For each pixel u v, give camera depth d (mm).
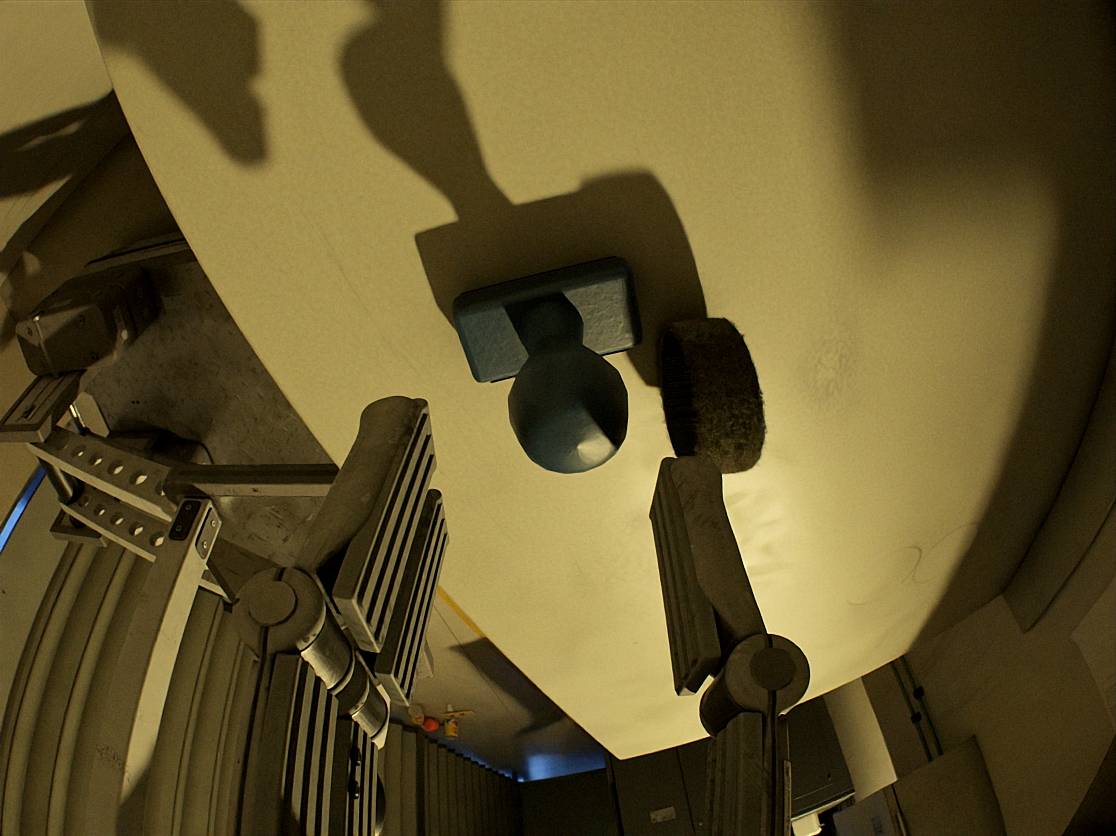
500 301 153
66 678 817
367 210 148
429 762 2488
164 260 728
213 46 106
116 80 102
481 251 161
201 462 947
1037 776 294
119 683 227
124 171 797
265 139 129
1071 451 282
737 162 148
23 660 692
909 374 207
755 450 152
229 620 1646
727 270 172
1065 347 209
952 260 172
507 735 2686
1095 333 205
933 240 166
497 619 284
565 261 166
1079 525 284
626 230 161
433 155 141
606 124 140
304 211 145
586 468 123
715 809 60
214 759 1198
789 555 279
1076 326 200
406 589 98
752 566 280
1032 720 346
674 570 94
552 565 257
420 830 2021
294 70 118
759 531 260
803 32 120
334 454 203
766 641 75
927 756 652
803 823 1023
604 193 153
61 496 650
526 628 293
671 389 194
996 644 466
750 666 71
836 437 226
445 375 187
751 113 138
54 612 870
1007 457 263
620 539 250
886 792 515
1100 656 231
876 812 543
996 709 446
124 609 1175
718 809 59
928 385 213
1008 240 166
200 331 817
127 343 686
